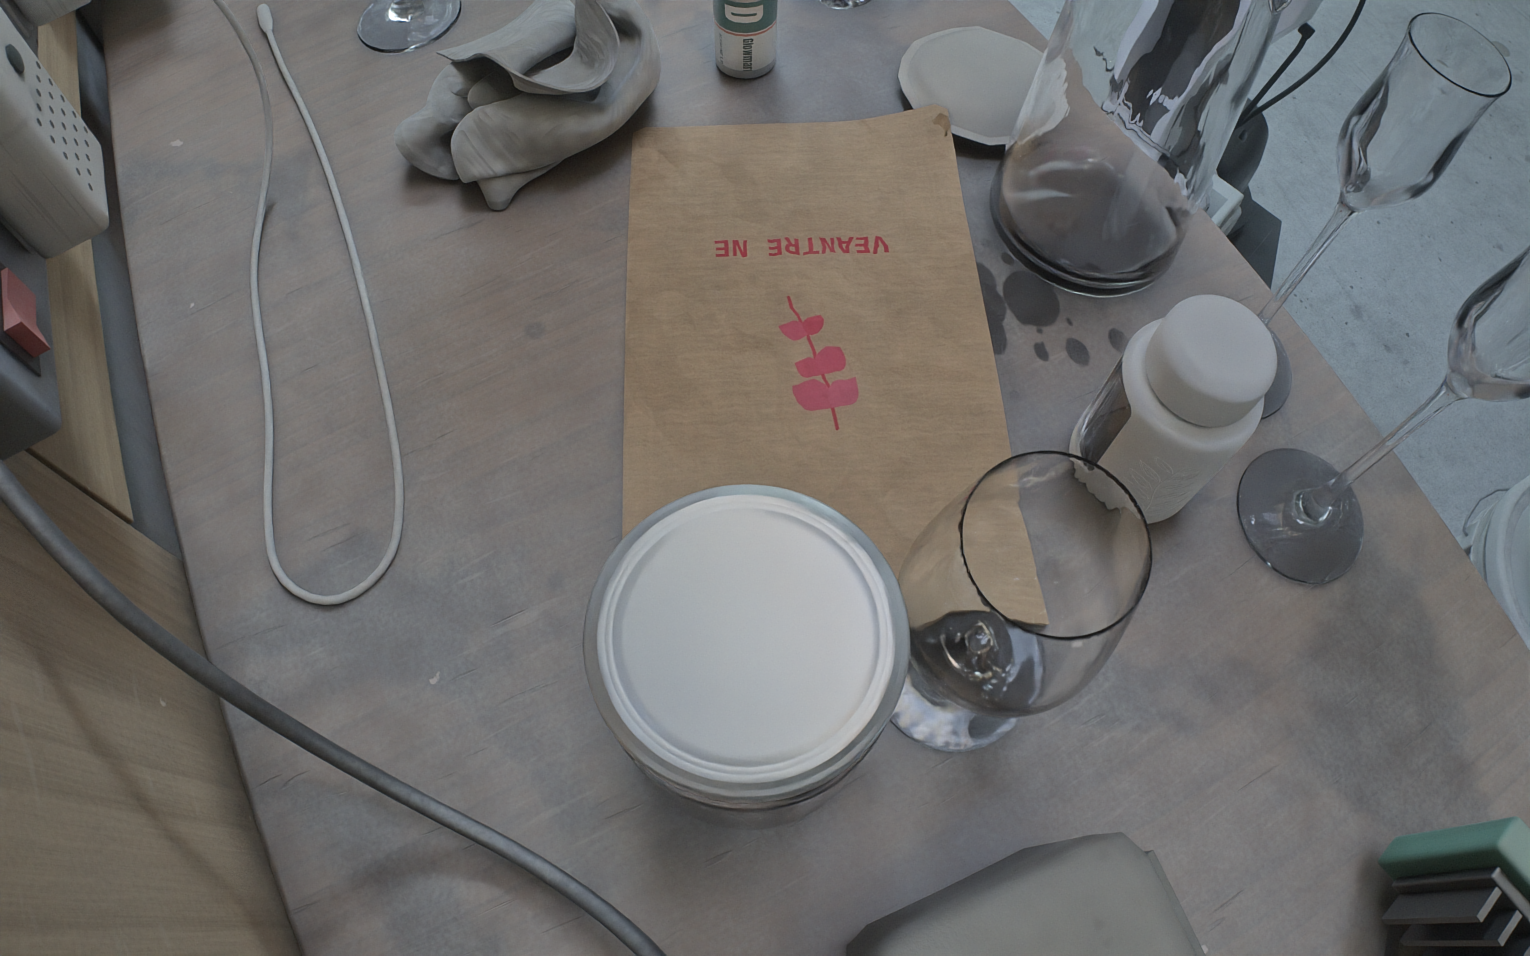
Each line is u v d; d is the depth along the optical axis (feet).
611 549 1.294
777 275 1.478
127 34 1.766
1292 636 1.249
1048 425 1.381
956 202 1.542
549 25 1.490
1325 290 5.128
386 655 1.226
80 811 0.783
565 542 1.297
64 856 0.725
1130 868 0.810
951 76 1.581
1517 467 4.667
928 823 1.149
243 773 1.153
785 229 1.516
